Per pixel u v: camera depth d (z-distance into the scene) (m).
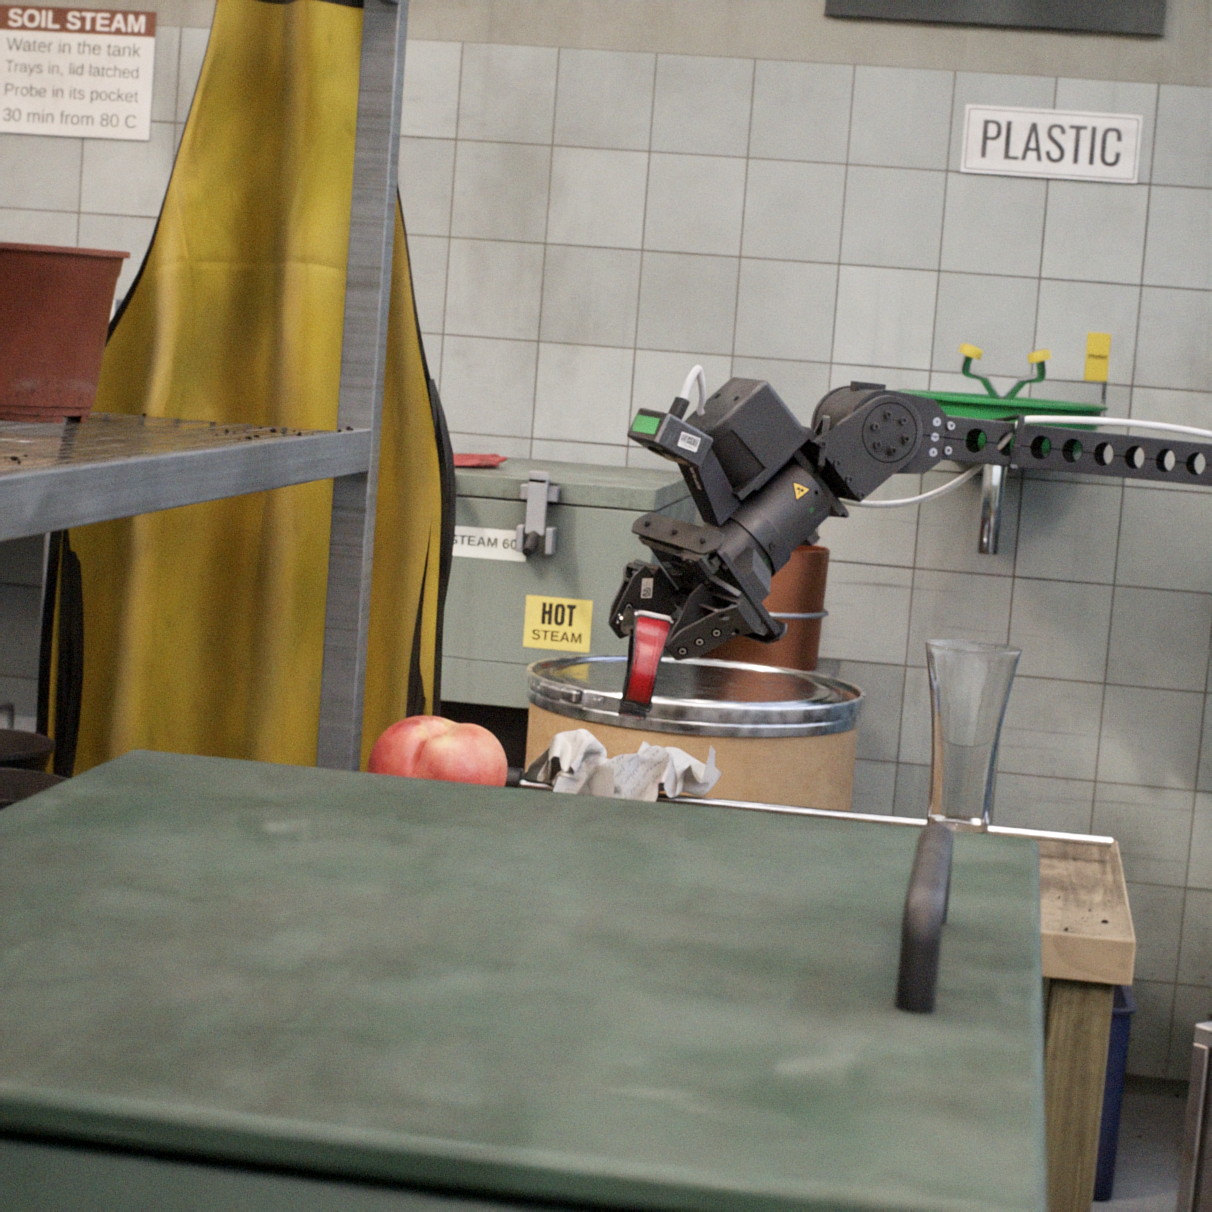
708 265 3.963
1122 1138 3.648
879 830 1.229
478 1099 0.766
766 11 3.915
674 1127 0.752
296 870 1.053
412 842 1.125
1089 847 1.939
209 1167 0.741
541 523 3.476
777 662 3.640
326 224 2.176
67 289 1.891
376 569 2.236
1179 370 3.869
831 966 0.958
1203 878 3.932
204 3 4.047
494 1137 0.731
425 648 2.165
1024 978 0.960
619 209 3.976
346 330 2.082
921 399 1.858
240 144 2.204
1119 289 3.872
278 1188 0.736
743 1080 0.805
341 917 0.979
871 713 3.987
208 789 1.209
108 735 2.275
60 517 1.416
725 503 1.827
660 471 3.890
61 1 4.082
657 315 3.982
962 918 1.053
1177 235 3.852
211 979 0.877
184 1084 0.758
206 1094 0.751
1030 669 3.944
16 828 1.092
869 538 3.963
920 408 1.859
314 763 2.221
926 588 3.957
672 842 1.165
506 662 3.534
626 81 3.957
